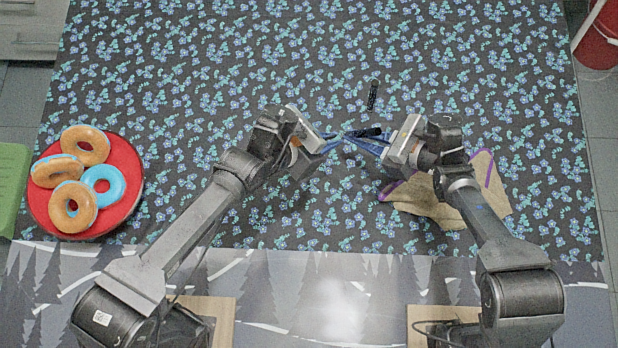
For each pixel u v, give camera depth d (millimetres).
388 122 1196
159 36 1289
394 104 1212
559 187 1134
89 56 1273
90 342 626
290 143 876
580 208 1116
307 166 879
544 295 615
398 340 1029
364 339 1031
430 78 1235
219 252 1097
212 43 1280
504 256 659
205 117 1209
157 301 628
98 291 630
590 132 2126
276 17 1303
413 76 1237
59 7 1837
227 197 740
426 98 1216
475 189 819
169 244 676
